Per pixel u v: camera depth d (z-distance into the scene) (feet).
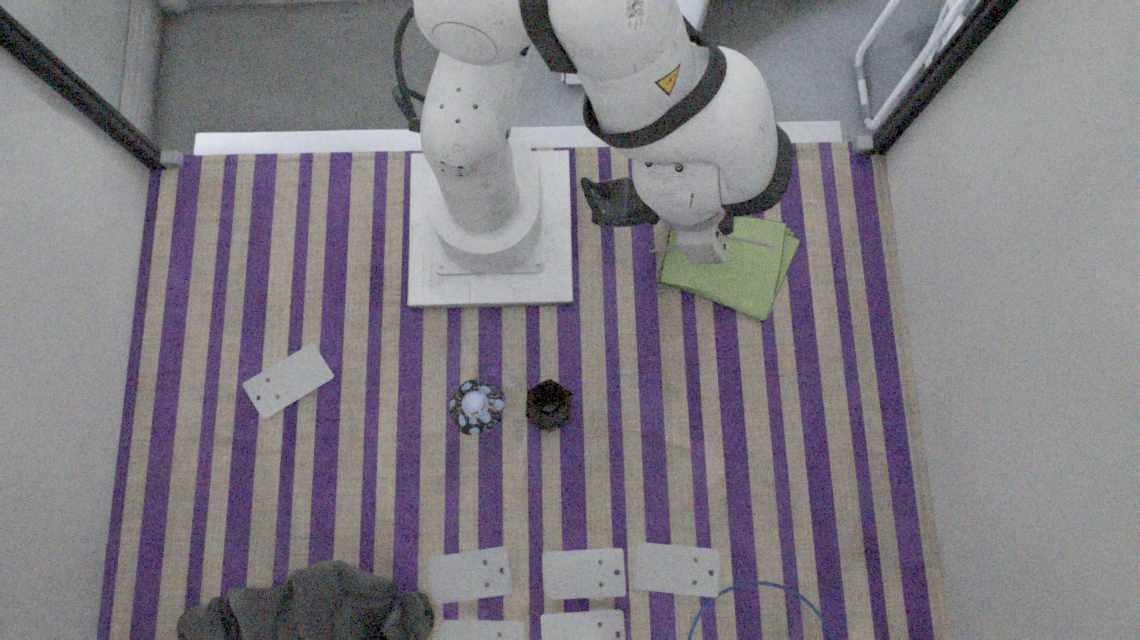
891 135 3.086
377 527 2.837
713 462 2.907
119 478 2.870
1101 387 1.955
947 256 2.719
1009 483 2.372
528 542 2.830
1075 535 2.069
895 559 2.829
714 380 2.984
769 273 3.023
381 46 6.494
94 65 5.574
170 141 6.262
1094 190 1.963
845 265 3.104
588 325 3.032
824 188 3.184
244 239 3.103
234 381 2.963
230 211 3.132
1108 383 1.929
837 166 3.209
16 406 2.364
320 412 2.937
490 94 2.203
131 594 2.771
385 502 2.859
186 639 2.529
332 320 3.026
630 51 1.547
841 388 2.981
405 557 2.812
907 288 3.040
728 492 2.881
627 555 2.822
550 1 1.476
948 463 2.747
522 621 2.763
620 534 2.840
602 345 3.013
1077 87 2.018
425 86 6.408
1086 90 1.984
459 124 2.162
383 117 6.334
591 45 1.527
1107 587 1.951
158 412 2.931
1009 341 2.353
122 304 2.946
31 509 2.419
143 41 6.170
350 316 3.030
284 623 2.597
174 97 6.358
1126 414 1.870
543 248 3.032
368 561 2.808
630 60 1.571
